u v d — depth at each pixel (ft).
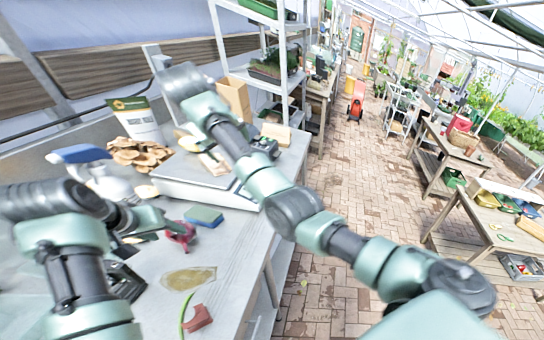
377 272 0.913
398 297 0.879
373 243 0.961
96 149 1.536
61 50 2.104
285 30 4.224
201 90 1.159
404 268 0.837
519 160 25.005
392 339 0.414
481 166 9.025
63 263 0.840
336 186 8.726
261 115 6.057
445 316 0.493
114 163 2.380
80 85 2.232
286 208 1.081
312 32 14.964
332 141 11.661
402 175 11.536
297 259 5.692
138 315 1.526
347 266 6.072
